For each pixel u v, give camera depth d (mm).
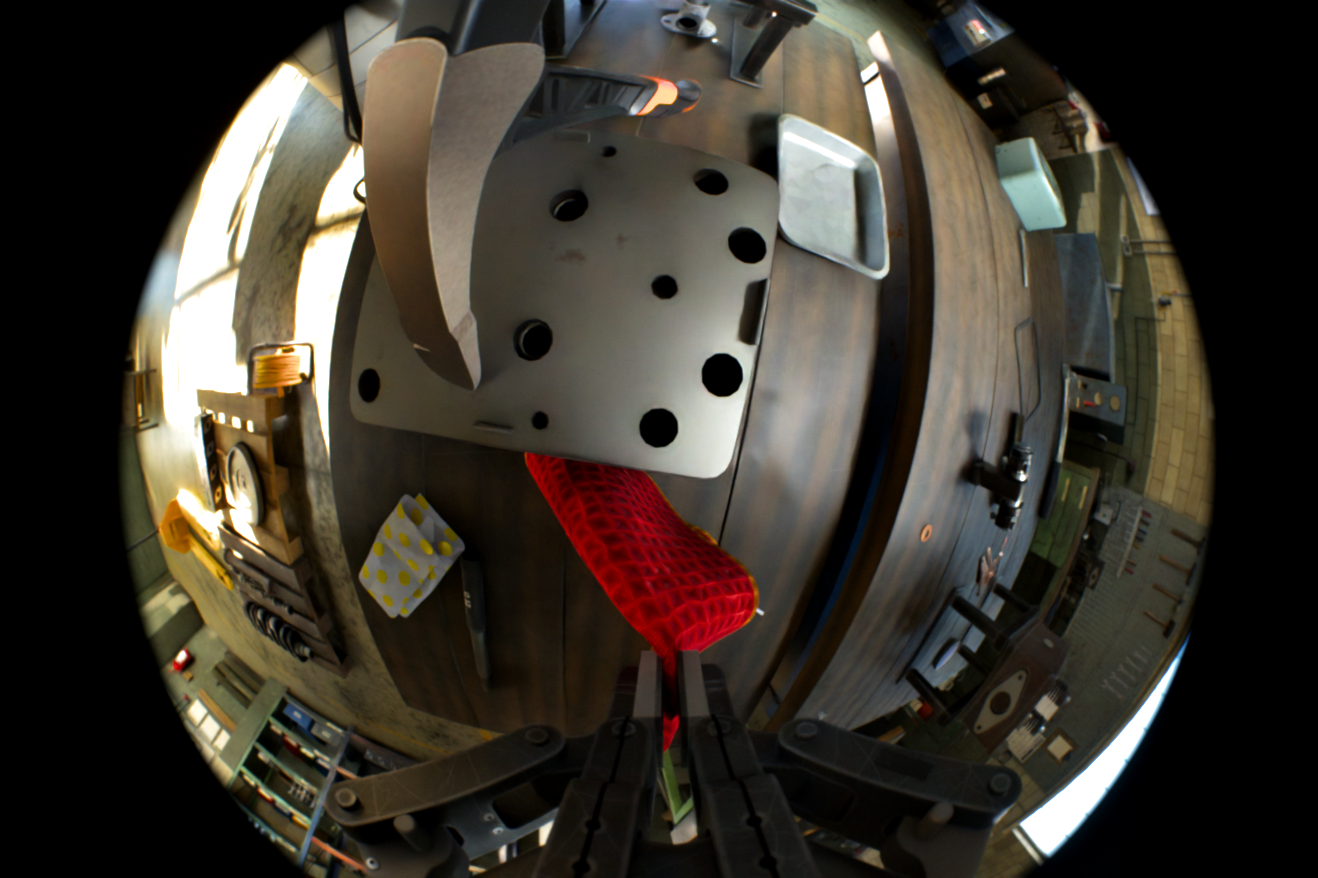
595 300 131
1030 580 1348
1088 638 576
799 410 298
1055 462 365
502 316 125
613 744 53
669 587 123
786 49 171
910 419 274
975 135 173
